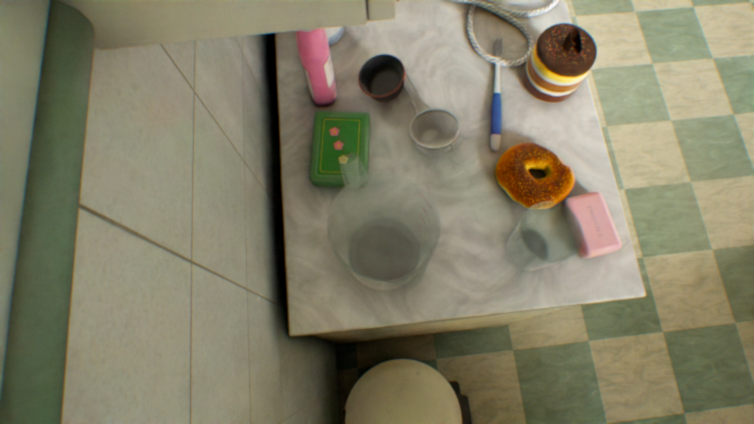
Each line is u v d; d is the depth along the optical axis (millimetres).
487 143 679
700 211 1488
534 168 658
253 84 639
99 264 238
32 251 185
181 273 338
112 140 262
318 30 570
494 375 1342
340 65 717
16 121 189
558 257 629
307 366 840
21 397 170
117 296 251
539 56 639
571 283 619
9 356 171
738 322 1385
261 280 571
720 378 1338
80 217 226
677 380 1337
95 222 238
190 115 389
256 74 665
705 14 1715
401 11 747
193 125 393
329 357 1186
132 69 294
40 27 210
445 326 1023
